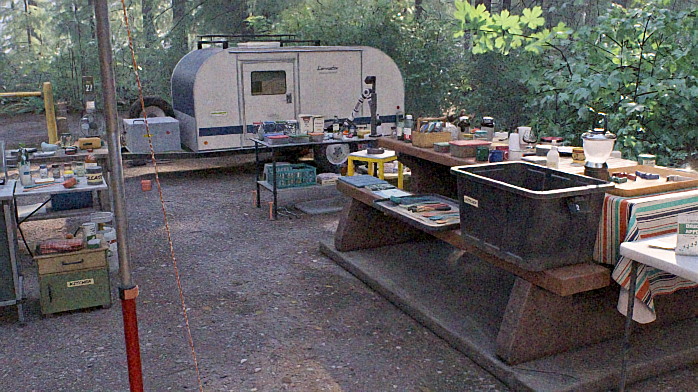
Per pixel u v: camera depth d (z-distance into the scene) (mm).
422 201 4214
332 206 6475
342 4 13781
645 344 3303
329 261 4901
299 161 9231
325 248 5019
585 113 7456
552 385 2912
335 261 4860
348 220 4782
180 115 8298
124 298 1368
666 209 2986
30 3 37353
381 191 4576
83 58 17355
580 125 8048
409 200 4244
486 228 3177
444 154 4274
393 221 4957
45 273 3809
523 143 4699
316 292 4263
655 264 2572
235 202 6784
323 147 8033
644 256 2617
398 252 4809
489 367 3194
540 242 2876
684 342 3323
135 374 1416
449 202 4183
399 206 4079
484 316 3658
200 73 7400
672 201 2994
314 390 3051
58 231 5741
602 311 3285
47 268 3808
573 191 2819
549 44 7915
